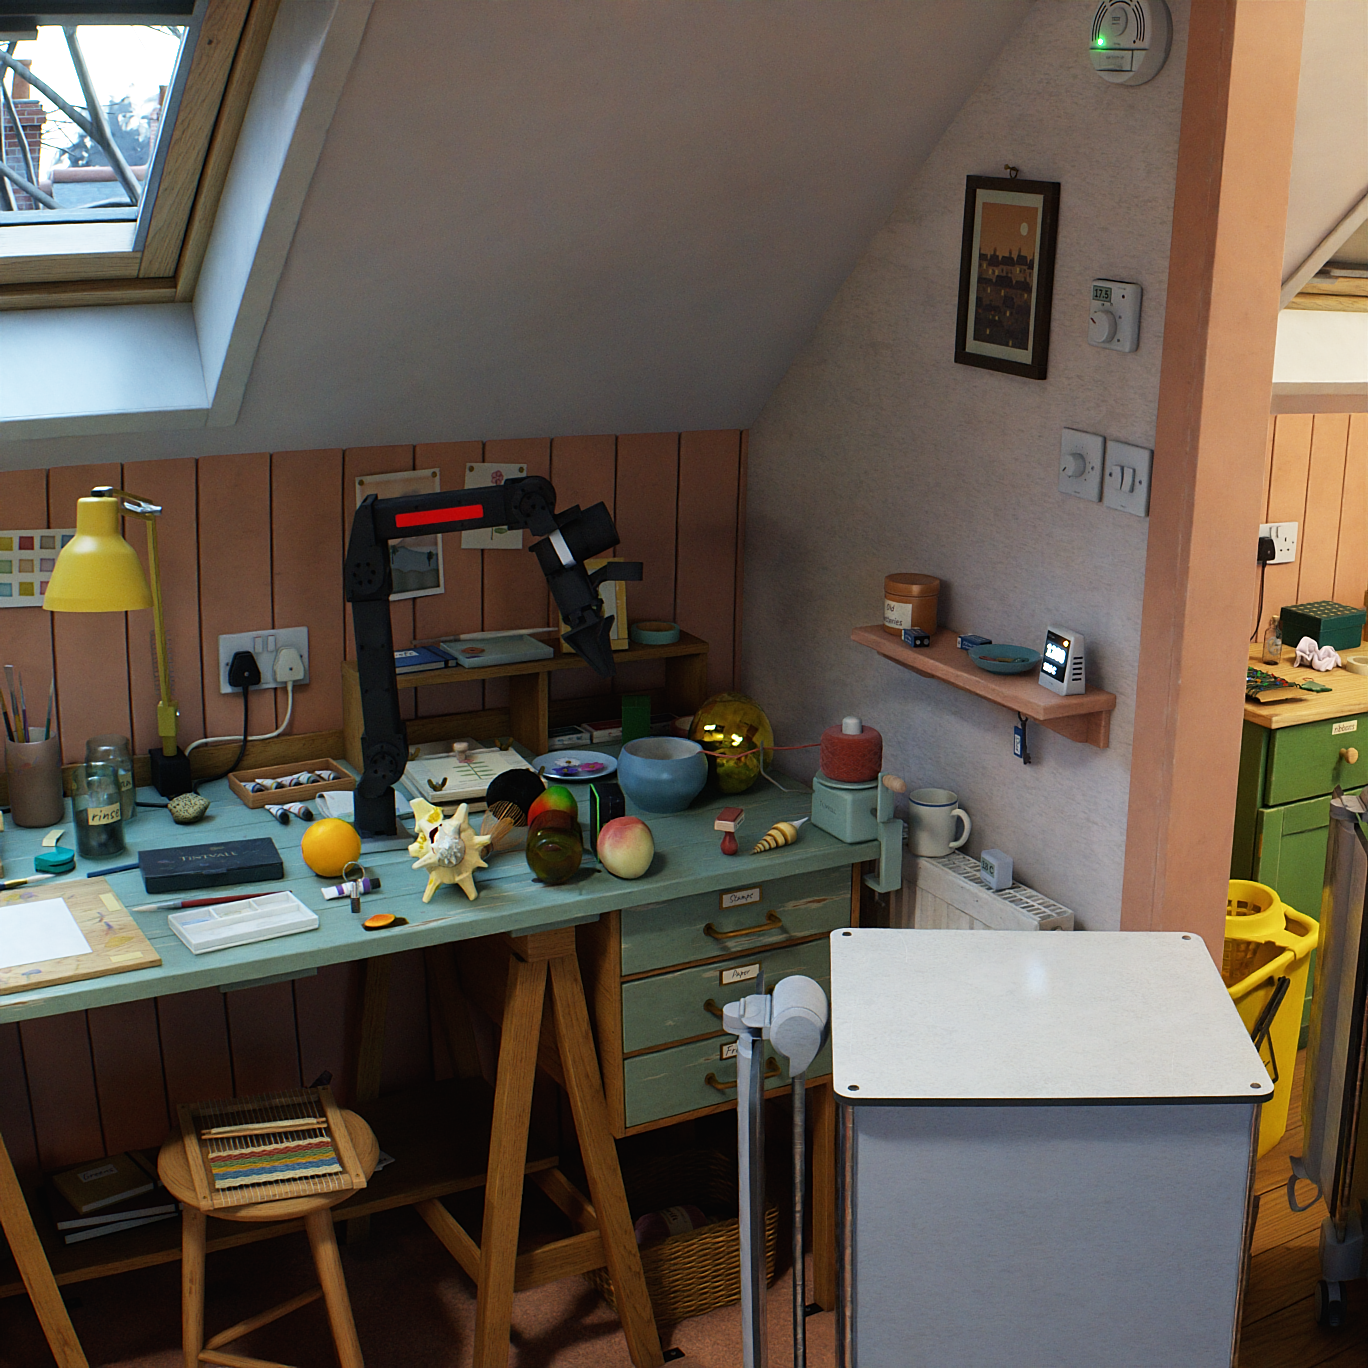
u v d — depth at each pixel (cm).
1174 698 256.2
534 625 309.3
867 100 267.7
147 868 227.1
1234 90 239.0
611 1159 263.0
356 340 258.0
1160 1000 213.9
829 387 311.5
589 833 268.8
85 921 211.8
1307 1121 306.2
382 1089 304.3
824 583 317.9
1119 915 270.8
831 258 298.1
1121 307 254.7
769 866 266.1
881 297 298.5
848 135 272.8
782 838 271.6
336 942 221.0
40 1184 245.1
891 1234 189.7
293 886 235.4
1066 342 267.1
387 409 275.7
